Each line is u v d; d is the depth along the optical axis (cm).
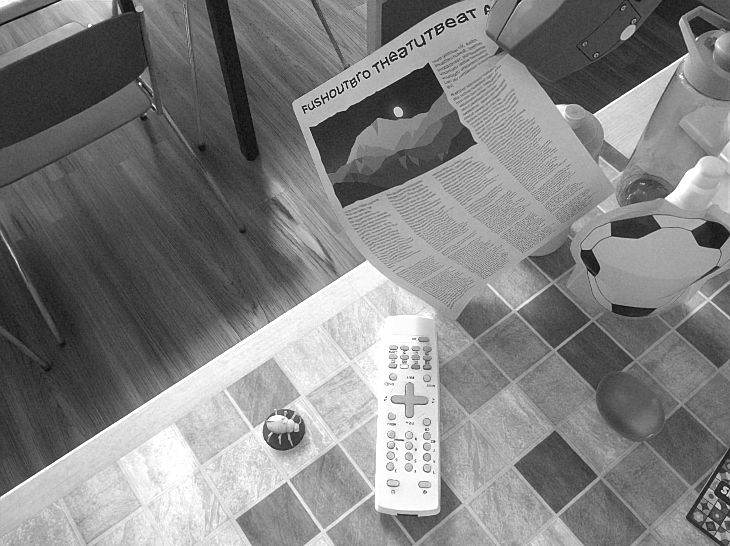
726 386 64.4
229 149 199.3
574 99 209.7
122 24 113.8
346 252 180.1
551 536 57.4
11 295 173.5
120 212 187.3
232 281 175.5
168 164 196.3
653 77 86.7
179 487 59.6
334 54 220.7
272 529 57.7
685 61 60.5
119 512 58.5
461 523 57.9
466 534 57.5
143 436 62.2
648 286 62.4
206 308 171.3
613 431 62.1
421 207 55.4
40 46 156.8
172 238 182.7
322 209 187.6
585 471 60.2
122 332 167.8
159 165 196.2
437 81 47.4
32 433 154.4
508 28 42.5
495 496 59.1
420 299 69.5
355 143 54.5
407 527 57.8
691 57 59.0
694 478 59.9
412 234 57.9
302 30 227.0
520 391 64.2
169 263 178.5
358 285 70.6
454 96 47.4
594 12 40.9
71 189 191.6
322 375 65.1
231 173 194.5
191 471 60.3
